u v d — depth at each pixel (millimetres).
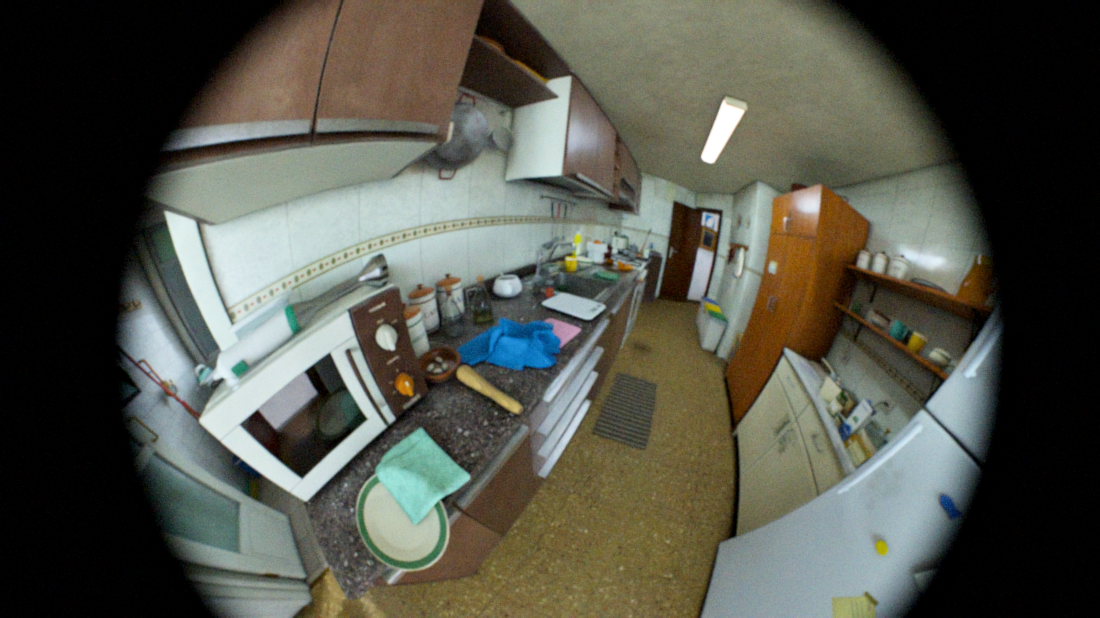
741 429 1148
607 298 1046
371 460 253
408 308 487
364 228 380
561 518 874
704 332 2461
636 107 782
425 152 278
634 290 1903
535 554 662
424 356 524
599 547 706
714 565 416
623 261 2286
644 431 1412
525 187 997
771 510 378
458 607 275
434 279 747
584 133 692
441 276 775
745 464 865
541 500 968
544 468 829
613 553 664
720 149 875
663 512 855
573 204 1560
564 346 665
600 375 1427
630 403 1660
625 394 1746
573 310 848
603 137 876
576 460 1222
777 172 652
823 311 548
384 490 209
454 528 306
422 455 300
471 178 672
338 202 246
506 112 537
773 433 712
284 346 109
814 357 682
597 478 1110
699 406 1615
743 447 1000
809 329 669
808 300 618
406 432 341
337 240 305
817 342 640
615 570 564
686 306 3829
